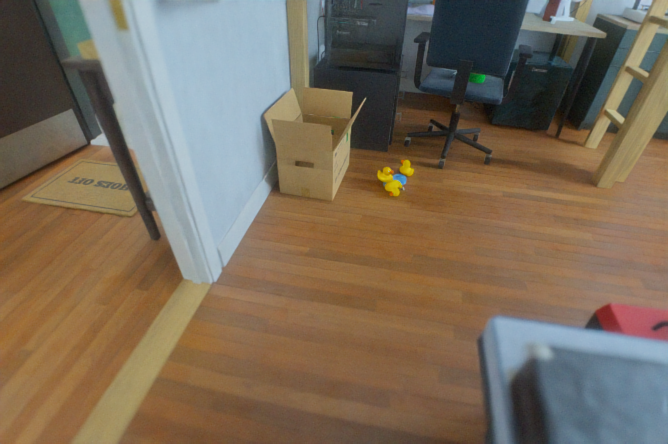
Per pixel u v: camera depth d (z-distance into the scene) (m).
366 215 1.751
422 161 2.196
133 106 0.906
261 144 1.704
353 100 2.102
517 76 1.888
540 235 1.664
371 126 2.187
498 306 1.329
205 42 1.095
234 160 1.435
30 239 1.550
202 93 1.126
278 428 0.975
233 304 1.308
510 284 1.417
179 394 1.039
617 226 1.735
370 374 1.108
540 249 1.586
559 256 1.553
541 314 1.303
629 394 0.570
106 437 0.931
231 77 1.302
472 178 2.055
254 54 1.469
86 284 1.358
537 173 2.125
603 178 1.978
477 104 3.021
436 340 1.210
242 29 1.327
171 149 1.004
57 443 0.914
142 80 0.866
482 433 0.974
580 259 1.540
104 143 2.288
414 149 2.321
